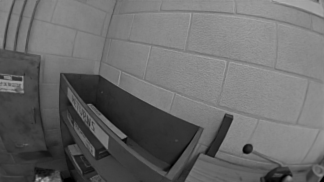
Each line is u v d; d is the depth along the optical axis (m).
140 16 0.755
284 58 0.296
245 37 0.406
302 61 0.238
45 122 0.581
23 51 0.452
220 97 0.437
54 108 0.653
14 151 0.243
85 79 0.818
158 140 0.547
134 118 0.657
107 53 0.911
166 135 0.528
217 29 0.479
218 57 0.468
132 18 0.797
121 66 0.793
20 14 0.379
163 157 0.512
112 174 0.348
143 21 0.733
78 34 0.754
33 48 0.506
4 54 0.301
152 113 0.593
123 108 0.717
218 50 0.469
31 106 0.430
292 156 0.152
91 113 0.375
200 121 0.464
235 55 0.425
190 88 0.517
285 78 0.284
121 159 0.261
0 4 0.256
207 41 0.501
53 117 0.640
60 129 0.682
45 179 0.299
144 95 0.655
